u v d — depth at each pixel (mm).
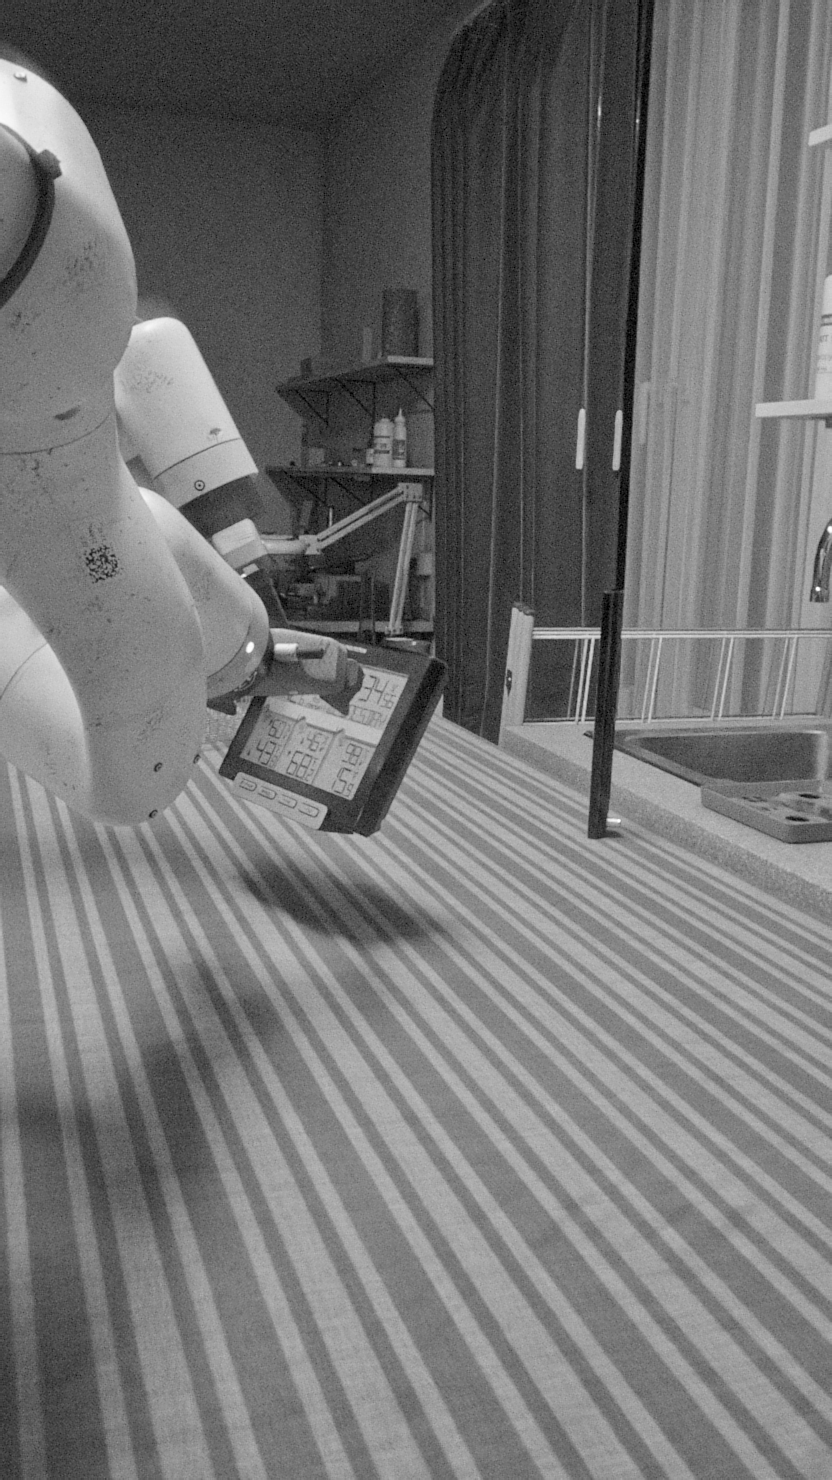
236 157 5171
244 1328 498
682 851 1176
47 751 620
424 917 973
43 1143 629
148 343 967
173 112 5061
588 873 1099
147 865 1077
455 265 3402
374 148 4615
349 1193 594
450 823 1243
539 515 3006
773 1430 454
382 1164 620
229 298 5264
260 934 925
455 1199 592
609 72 2659
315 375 4723
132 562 564
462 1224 573
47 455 520
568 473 2975
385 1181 605
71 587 548
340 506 5182
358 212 4829
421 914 980
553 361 2931
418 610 4179
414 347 4068
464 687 3519
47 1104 667
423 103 4101
